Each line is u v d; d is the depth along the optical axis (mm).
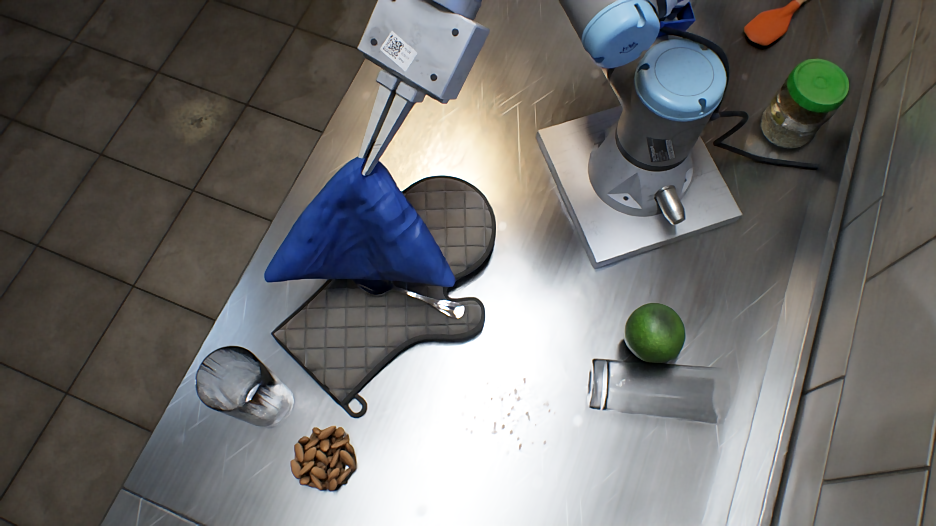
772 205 879
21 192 1868
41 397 1663
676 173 797
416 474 757
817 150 909
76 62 2026
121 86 1995
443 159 903
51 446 1620
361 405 785
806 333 724
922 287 549
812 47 971
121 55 2036
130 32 2067
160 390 1670
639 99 700
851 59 928
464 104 935
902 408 511
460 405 785
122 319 1736
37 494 1580
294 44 2051
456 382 795
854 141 811
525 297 833
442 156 905
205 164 1900
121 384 1675
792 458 670
